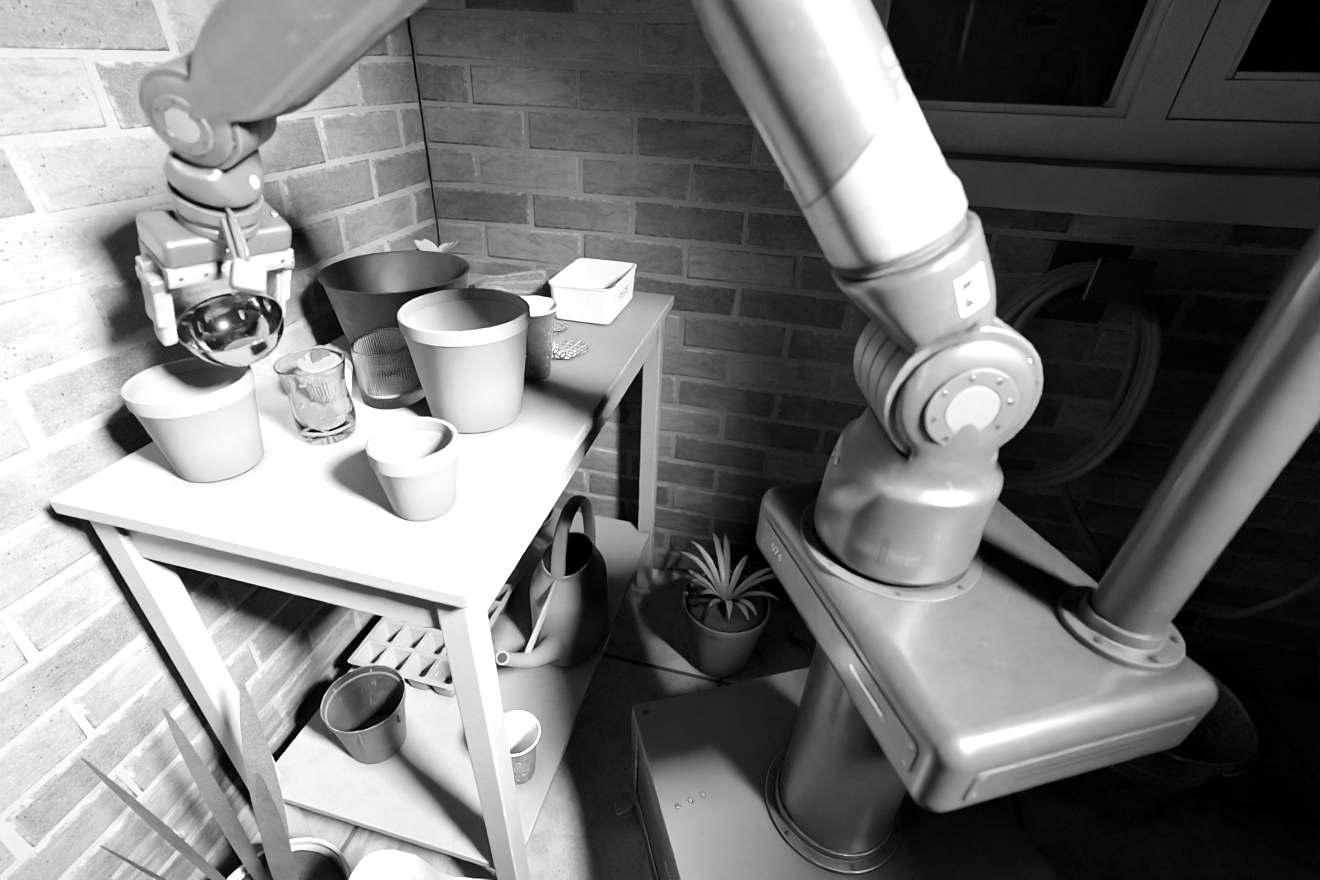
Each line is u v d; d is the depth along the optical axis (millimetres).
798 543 626
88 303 720
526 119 1210
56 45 654
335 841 1122
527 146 1237
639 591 1678
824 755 763
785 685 1084
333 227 1070
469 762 1050
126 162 734
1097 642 507
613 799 1204
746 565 1657
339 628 1262
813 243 1194
